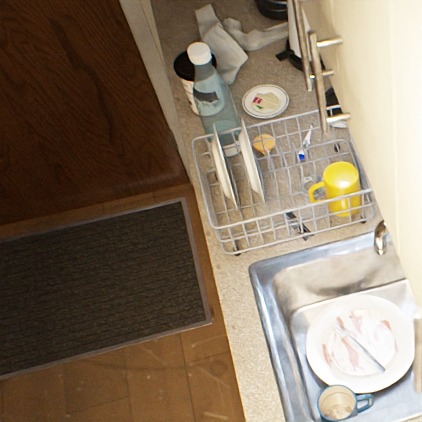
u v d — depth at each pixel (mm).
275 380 1500
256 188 1631
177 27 2081
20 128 2554
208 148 1722
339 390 1571
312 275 1690
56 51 2370
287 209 1736
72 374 2540
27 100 2477
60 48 2366
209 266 2767
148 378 2526
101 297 2697
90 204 2912
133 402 2480
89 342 2601
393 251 1712
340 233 1696
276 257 1659
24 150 2628
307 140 1839
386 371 1656
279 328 1563
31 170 2704
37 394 2503
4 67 2366
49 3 2246
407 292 1786
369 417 1452
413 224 834
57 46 2358
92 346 2591
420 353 779
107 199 2916
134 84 2541
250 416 1461
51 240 2836
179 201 2932
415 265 889
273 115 1882
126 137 2706
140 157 2797
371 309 1743
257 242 1687
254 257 1665
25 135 2581
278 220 1719
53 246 2821
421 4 578
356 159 1816
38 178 2741
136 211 2908
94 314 2659
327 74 1117
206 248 2811
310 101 1924
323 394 1553
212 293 2703
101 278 2741
